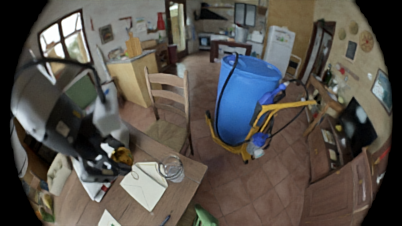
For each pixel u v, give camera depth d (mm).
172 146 766
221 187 927
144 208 250
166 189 308
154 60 1518
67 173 227
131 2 1173
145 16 1721
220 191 899
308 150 1082
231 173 1024
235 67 621
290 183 837
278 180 897
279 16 1596
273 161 1068
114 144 176
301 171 901
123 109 1763
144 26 1863
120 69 1367
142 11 1563
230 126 954
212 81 2359
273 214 644
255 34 2452
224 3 2997
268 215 651
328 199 298
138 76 1364
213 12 3242
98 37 1070
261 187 880
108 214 195
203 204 813
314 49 1646
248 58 825
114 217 196
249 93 672
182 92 2060
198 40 4291
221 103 908
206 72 2720
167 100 1895
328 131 803
